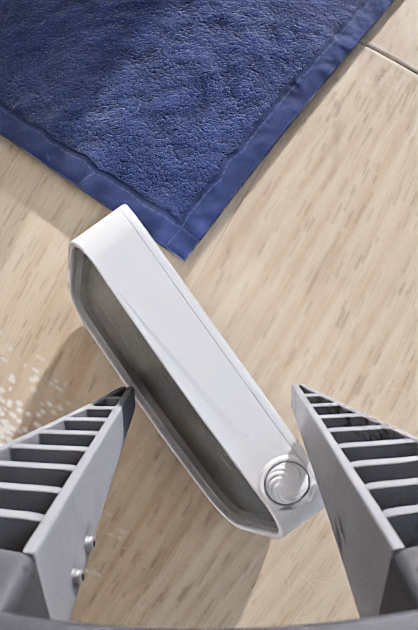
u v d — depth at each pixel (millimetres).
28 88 194
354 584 75
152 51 196
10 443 101
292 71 195
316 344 190
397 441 100
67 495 78
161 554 182
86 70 195
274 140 192
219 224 193
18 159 196
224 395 128
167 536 183
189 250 188
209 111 193
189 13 198
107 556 182
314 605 180
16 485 81
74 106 193
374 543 67
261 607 180
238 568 182
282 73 195
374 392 188
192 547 182
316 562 182
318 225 194
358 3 199
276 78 195
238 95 194
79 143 192
